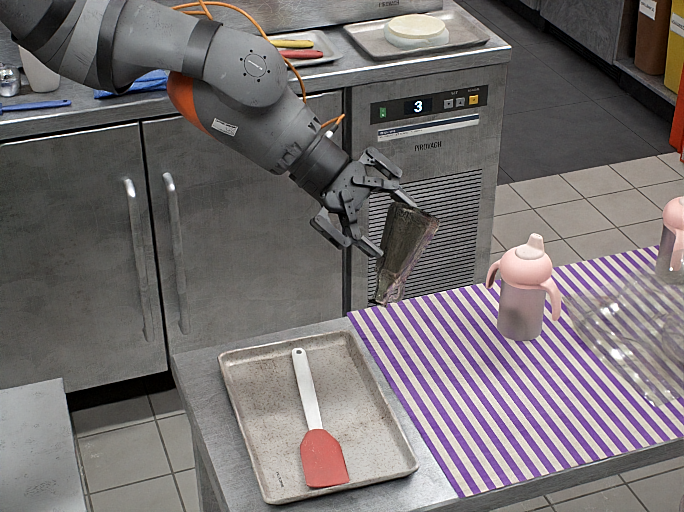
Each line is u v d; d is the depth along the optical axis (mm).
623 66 4233
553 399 1454
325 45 2462
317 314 2725
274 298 2650
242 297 2615
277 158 1396
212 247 2509
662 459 1404
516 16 5064
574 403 1447
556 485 1356
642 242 3412
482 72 2512
